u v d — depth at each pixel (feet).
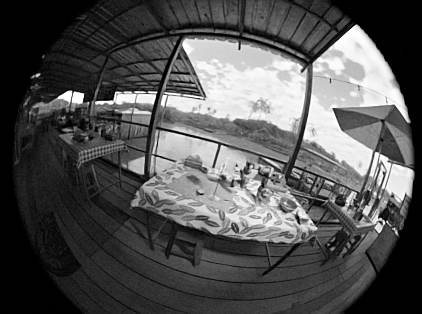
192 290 1.904
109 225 2.876
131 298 1.016
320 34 1.334
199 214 1.983
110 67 7.366
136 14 1.671
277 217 2.193
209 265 2.866
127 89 15.335
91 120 5.927
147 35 3.803
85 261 1.131
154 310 0.954
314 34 1.574
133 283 1.493
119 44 3.923
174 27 3.531
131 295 1.105
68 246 1.015
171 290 1.742
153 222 3.959
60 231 1.126
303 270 2.469
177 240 3.546
